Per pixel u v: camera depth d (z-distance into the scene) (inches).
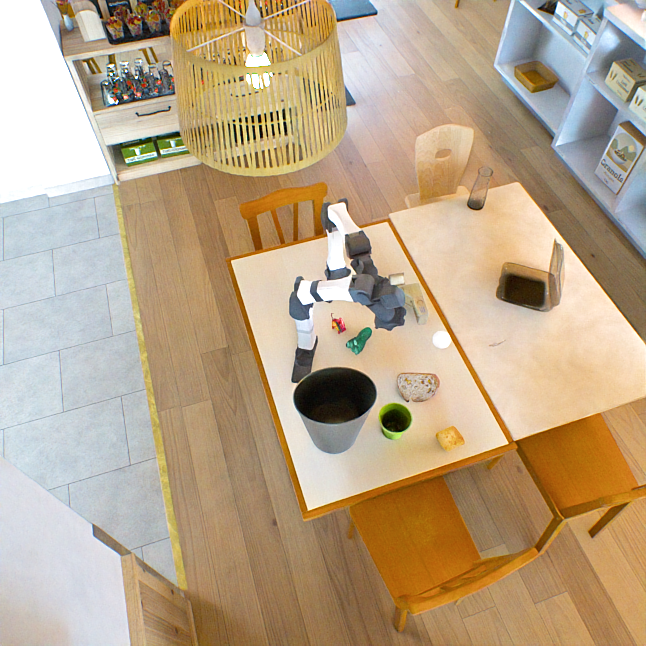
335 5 147.84
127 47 124.40
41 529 44.54
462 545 81.26
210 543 98.96
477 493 103.39
